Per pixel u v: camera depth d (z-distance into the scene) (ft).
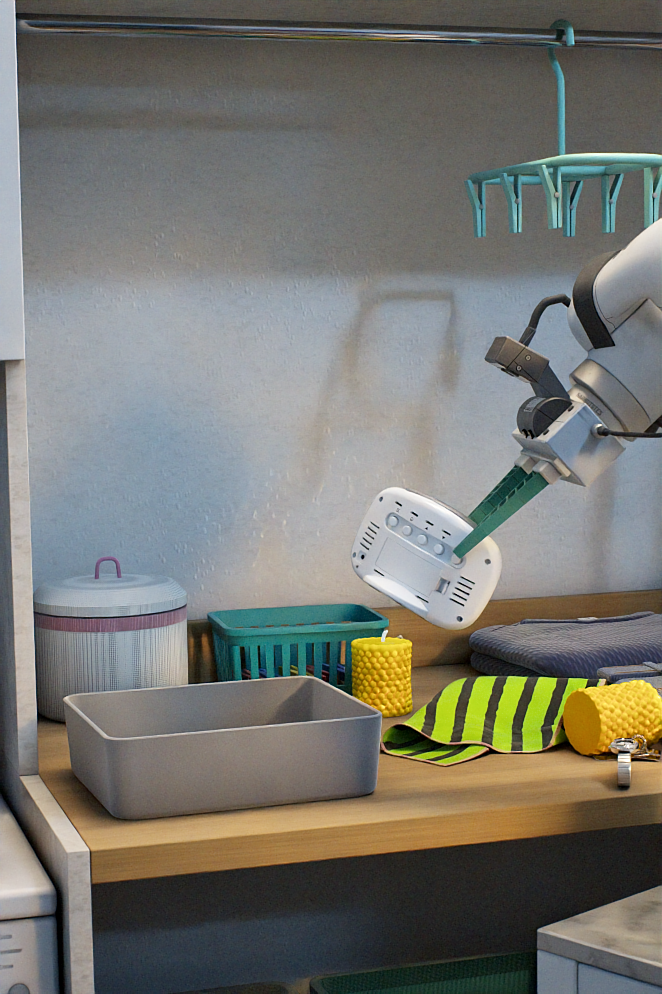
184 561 6.949
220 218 6.882
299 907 7.197
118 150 6.750
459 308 7.187
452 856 7.369
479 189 6.457
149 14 6.493
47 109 6.663
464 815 5.091
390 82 7.031
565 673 6.463
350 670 6.553
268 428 7.002
